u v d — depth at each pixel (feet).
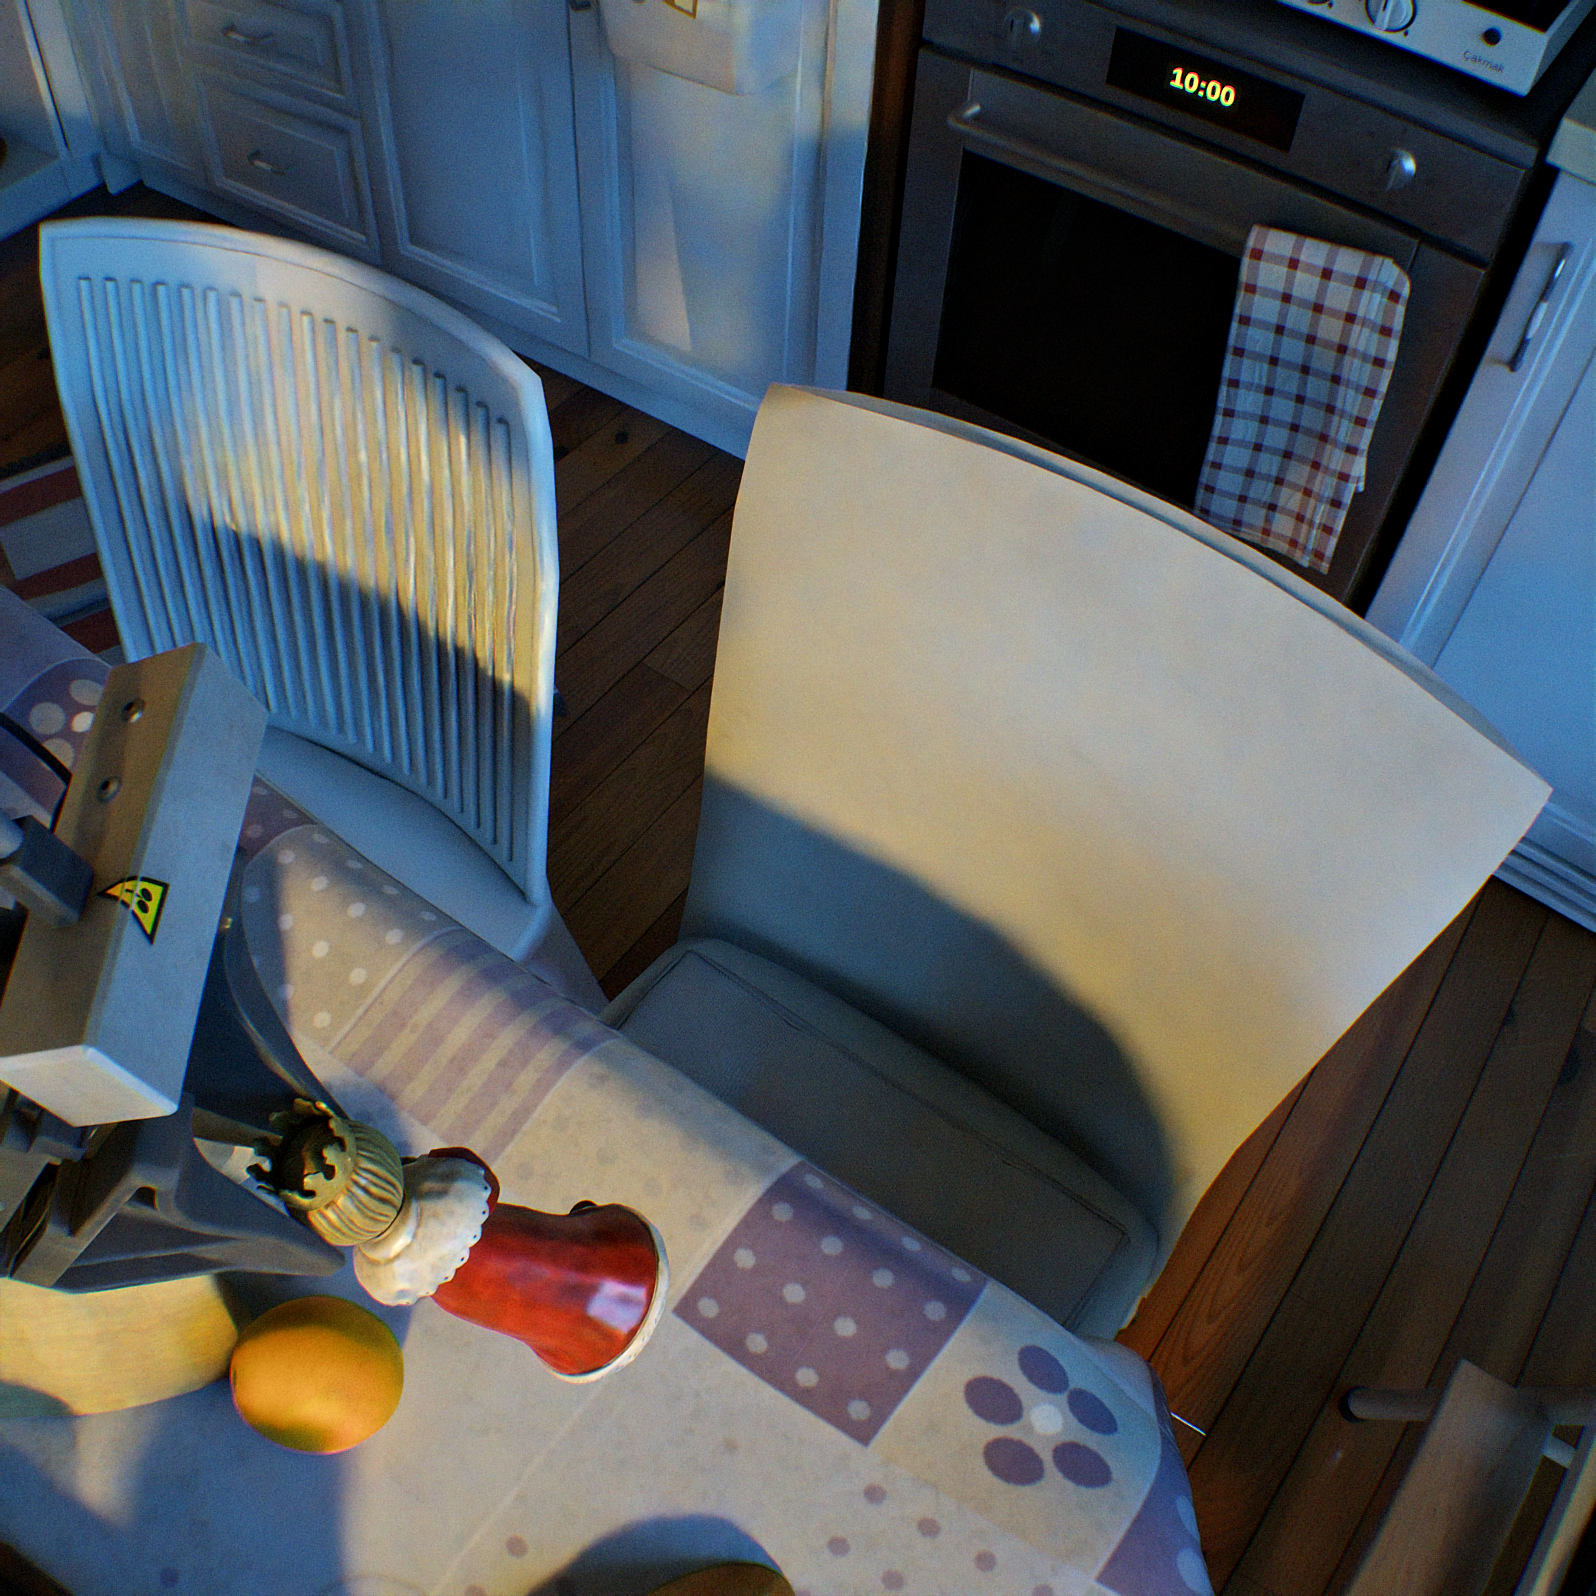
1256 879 2.515
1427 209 3.882
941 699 2.757
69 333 3.050
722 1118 2.153
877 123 4.849
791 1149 2.174
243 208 7.808
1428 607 4.846
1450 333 4.089
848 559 2.725
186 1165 0.958
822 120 5.004
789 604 2.814
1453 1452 3.176
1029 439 5.409
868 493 2.662
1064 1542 1.743
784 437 2.700
